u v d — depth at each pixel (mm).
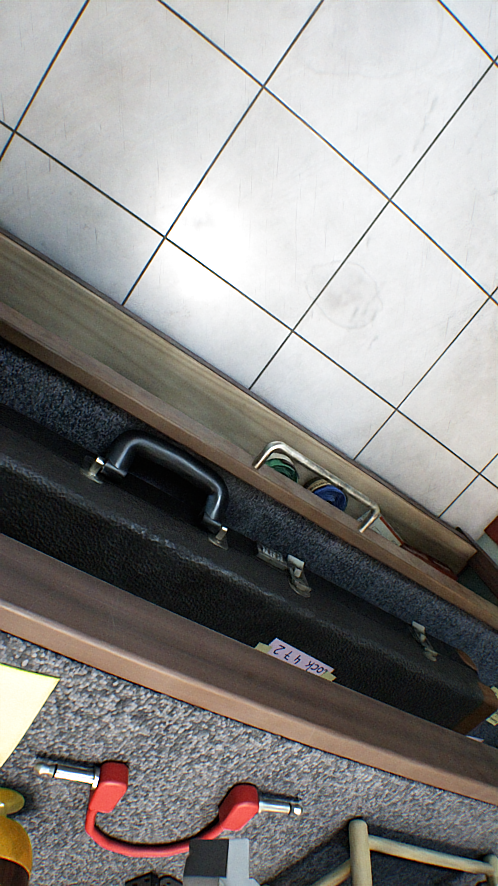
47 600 205
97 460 473
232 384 918
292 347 984
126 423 509
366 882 262
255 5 733
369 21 758
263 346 977
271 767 257
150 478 539
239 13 735
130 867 288
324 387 1029
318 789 272
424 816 302
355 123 824
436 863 306
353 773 269
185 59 756
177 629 242
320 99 802
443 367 1040
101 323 825
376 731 273
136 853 272
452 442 1122
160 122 792
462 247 936
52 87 751
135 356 855
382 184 872
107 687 216
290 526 587
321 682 281
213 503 524
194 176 833
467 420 1102
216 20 736
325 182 861
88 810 247
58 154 794
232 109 795
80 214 838
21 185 807
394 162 858
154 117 787
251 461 563
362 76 793
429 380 1049
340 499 974
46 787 244
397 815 297
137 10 718
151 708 225
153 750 239
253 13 737
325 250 911
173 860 290
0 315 447
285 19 745
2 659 203
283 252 905
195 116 794
